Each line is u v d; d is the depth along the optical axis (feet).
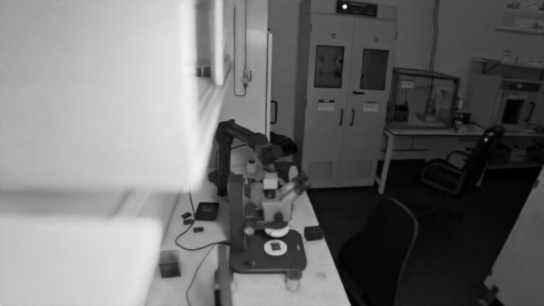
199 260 3.656
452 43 10.259
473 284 5.930
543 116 10.667
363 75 9.957
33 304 0.487
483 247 7.139
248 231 3.352
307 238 4.068
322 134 9.389
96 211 2.085
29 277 0.546
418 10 9.628
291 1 9.192
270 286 3.298
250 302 3.060
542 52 10.755
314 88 8.733
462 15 9.806
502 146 10.827
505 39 10.354
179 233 4.155
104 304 0.507
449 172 8.106
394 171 11.826
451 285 5.958
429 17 9.764
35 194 1.362
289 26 9.547
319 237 4.104
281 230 3.544
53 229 0.707
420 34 10.023
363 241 3.928
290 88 10.469
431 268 6.534
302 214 4.746
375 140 9.682
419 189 10.378
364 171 10.195
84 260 0.614
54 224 0.728
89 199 1.984
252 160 6.015
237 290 3.219
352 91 8.888
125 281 0.572
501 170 12.090
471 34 10.155
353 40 8.215
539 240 4.379
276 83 10.342
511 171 12.003
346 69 8.579
